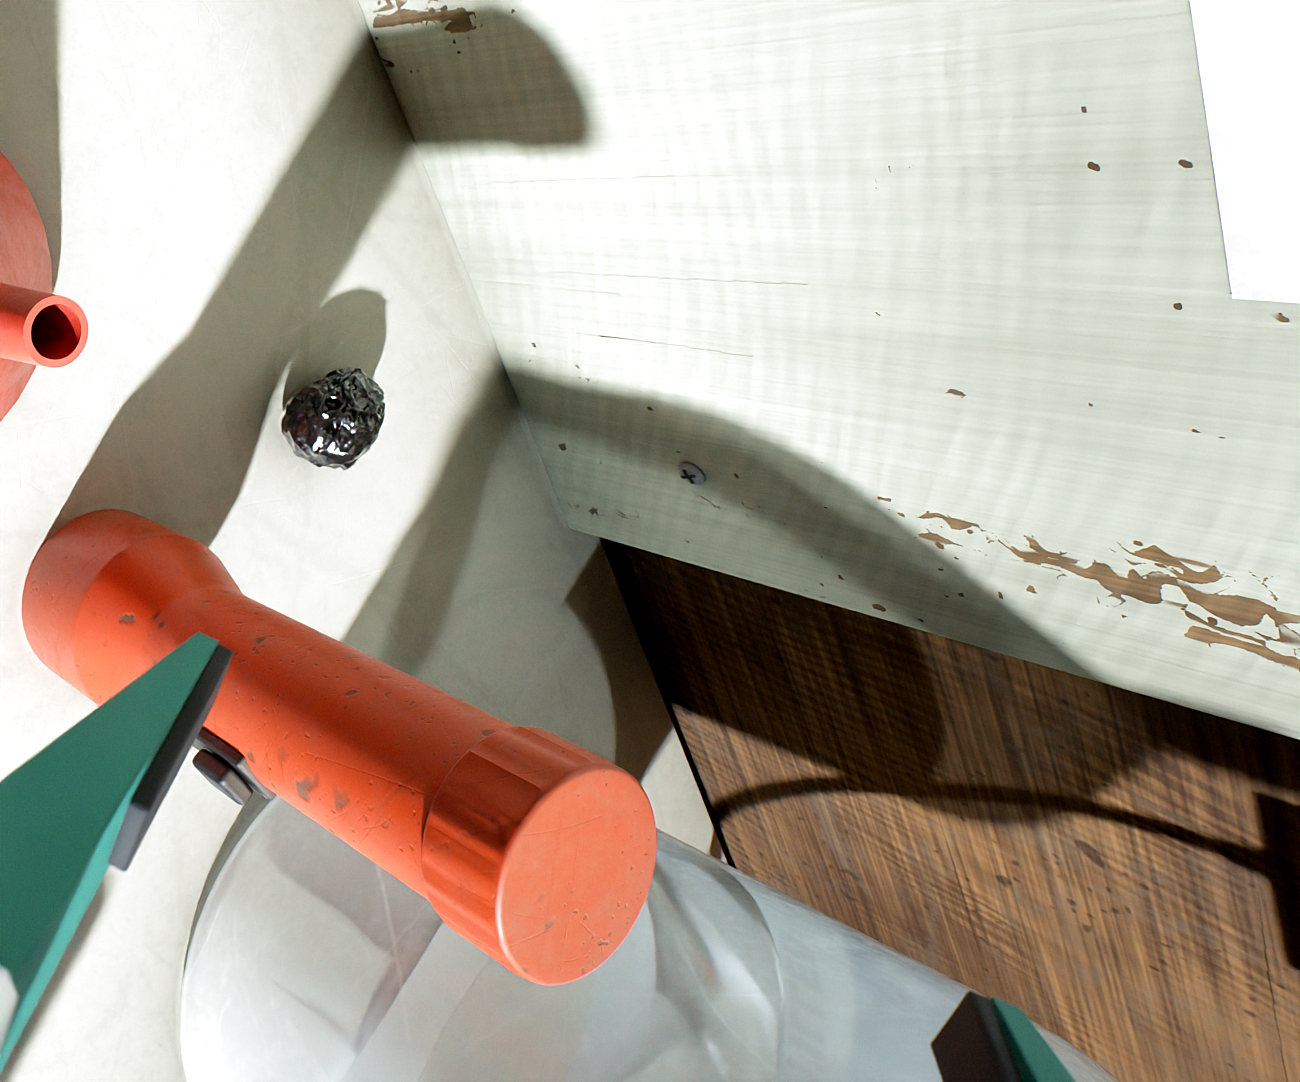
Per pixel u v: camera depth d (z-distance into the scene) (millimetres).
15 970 87
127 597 297
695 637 434
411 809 211
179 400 347
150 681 130
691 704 458
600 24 297
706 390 336
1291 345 219
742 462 340
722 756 461
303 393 350
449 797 205
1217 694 267
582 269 348
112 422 338
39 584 322
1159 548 259
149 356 341
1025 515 280
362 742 226
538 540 419
